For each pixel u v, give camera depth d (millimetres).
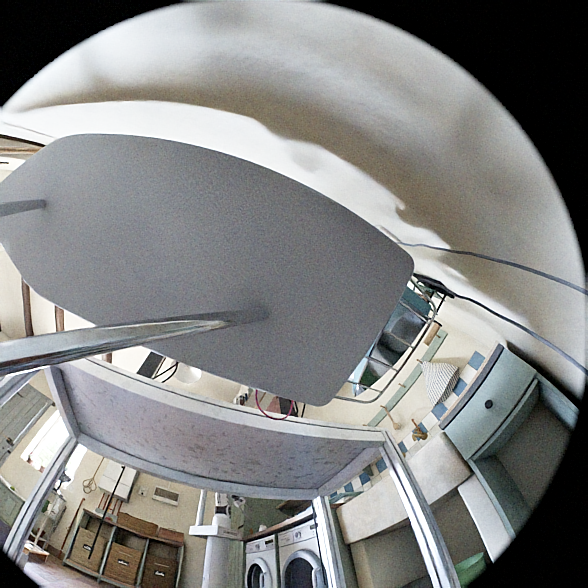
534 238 72
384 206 317
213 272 310
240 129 255
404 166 168
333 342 361
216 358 374
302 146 250
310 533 810
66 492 1359
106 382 356
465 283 358
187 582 1085
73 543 792
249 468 542
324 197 261
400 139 127
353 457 538
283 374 389
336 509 832
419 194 204
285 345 363
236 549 1317
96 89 117
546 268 75
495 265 189
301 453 508
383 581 335
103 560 803
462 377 849
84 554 743
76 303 324
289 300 329
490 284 250
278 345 363
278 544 929
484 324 483
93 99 144
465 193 128
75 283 307
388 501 581
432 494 423
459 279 369
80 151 199
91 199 245
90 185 233
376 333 354
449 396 898
